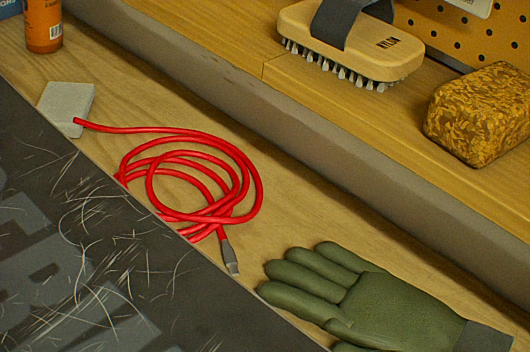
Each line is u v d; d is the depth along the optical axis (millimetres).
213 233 673
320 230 695
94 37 977
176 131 796
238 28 594
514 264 625
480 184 449
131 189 711
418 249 689
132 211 472
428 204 677
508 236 618
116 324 390
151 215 472
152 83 888
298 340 398
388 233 704
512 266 628
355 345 578
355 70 520
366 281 606
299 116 763
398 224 719
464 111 447
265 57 555
